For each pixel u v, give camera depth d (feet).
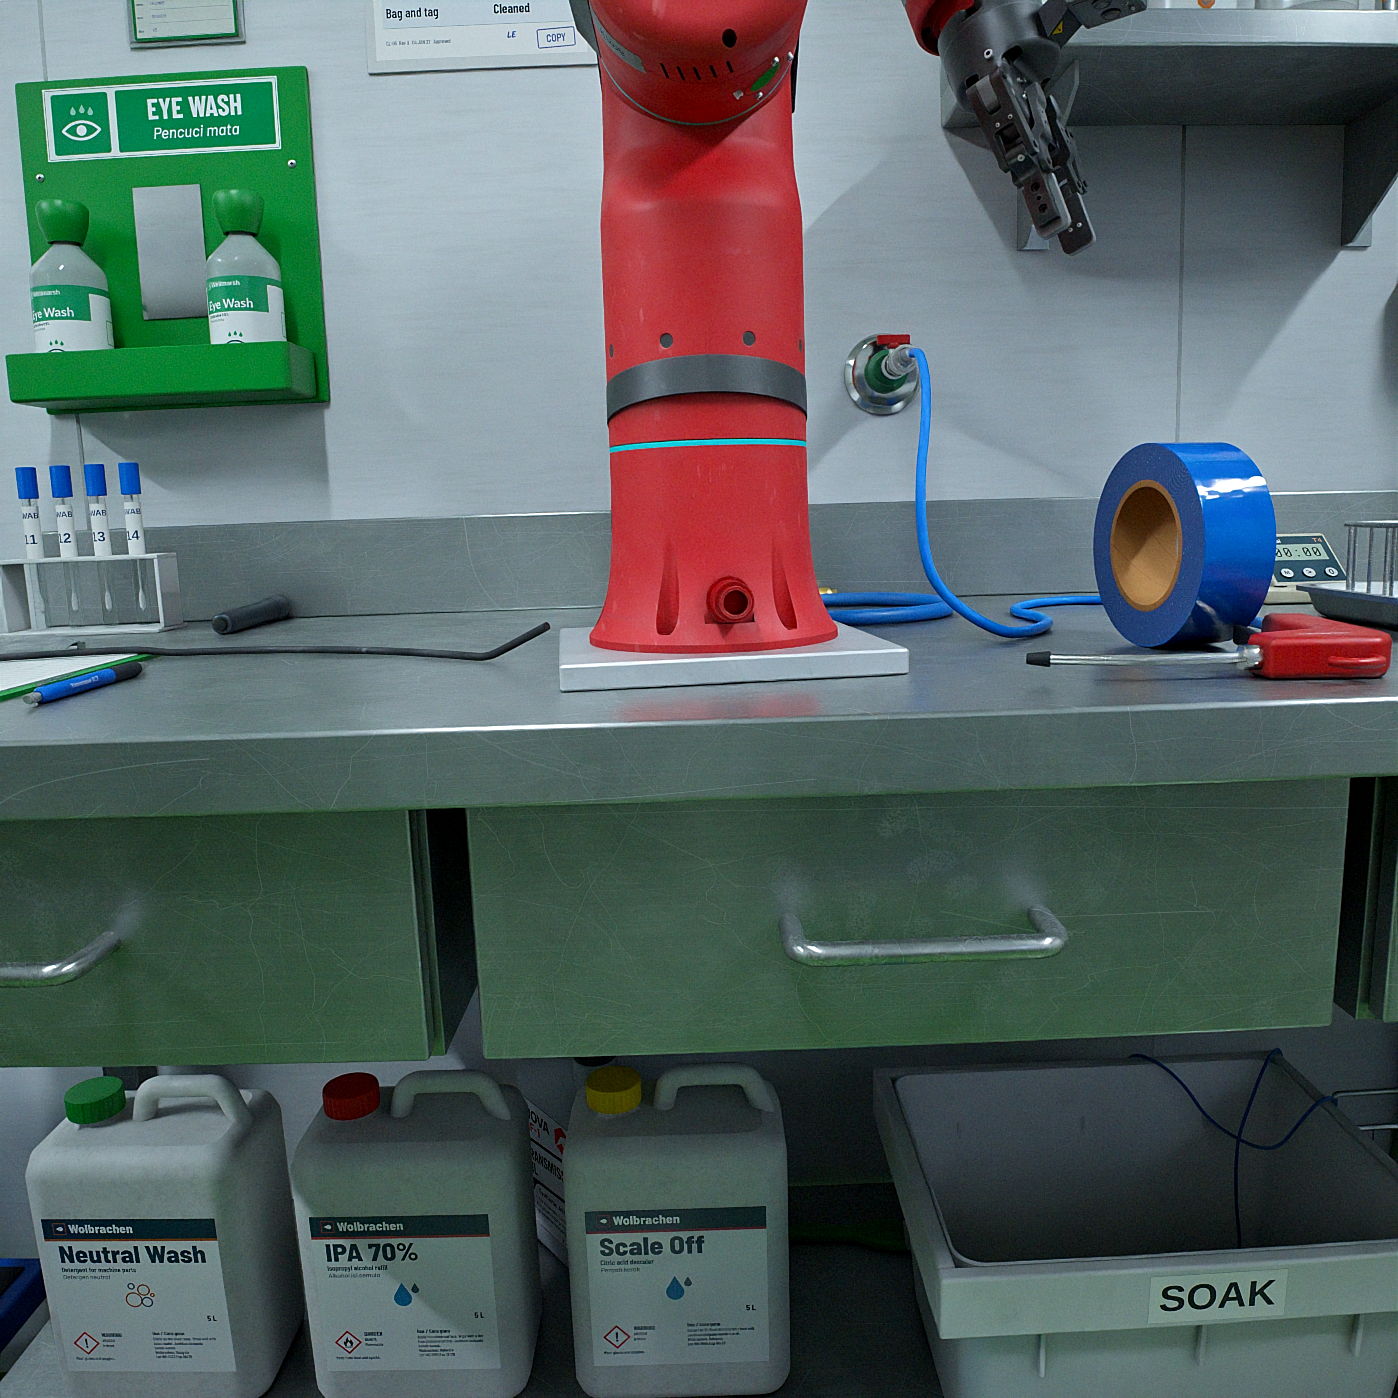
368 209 3.546
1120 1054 4.055
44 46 3.449
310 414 3.652
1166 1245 3.420
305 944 1.815
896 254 3.584
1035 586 3.698
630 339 2.070
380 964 1.822
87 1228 2.906
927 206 3.560
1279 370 3.654
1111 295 3.610
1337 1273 2.466
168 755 1.671
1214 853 1.803
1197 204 3.564
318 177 3.528
